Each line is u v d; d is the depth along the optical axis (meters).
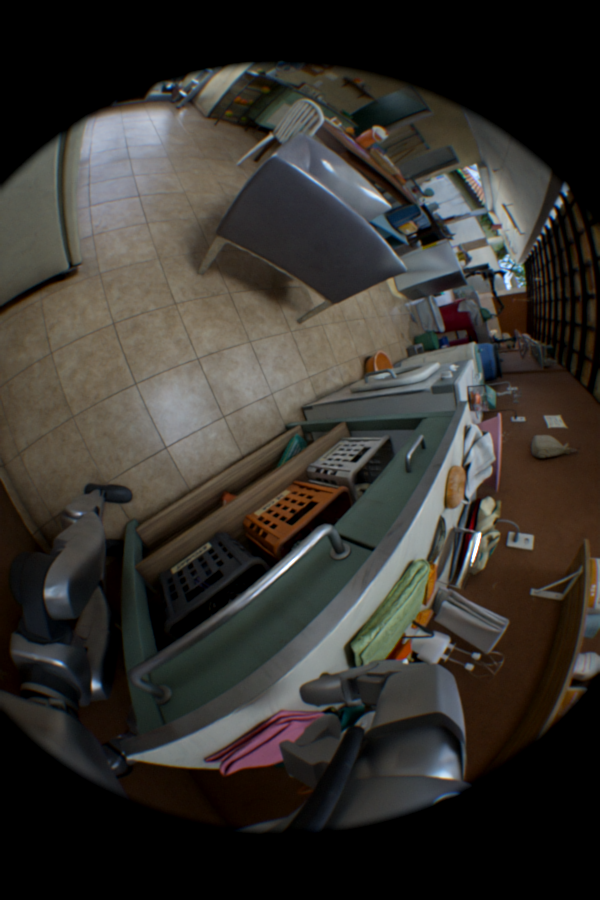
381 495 0.382
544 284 1.570
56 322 0.517
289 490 0.685
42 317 0.468
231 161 0.796
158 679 0.167
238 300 1.006
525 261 2.334
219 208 0.854
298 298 1.236
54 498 0.572
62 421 0.594
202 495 0.827
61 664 0.092
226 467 1.023
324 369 1.376
